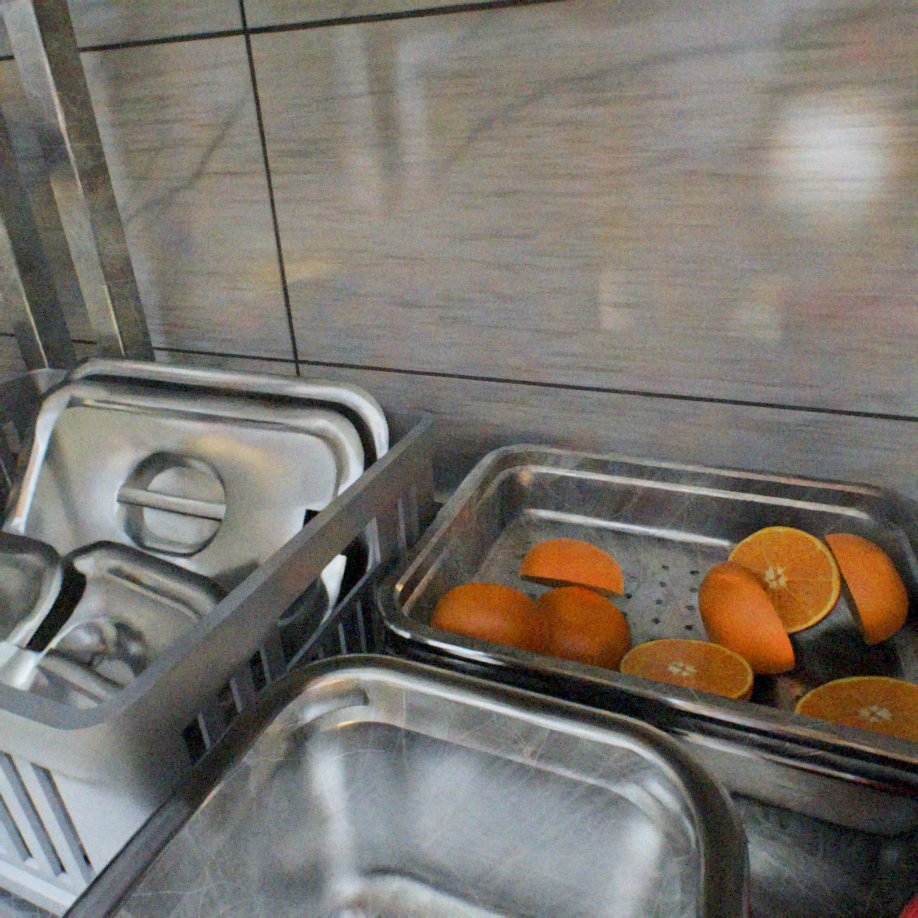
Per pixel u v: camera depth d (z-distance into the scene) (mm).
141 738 238
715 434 576
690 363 558
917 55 424
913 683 350
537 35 497
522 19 496
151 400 526
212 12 579
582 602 424
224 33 585
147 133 654
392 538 424
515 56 508
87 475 540
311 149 601
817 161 467
